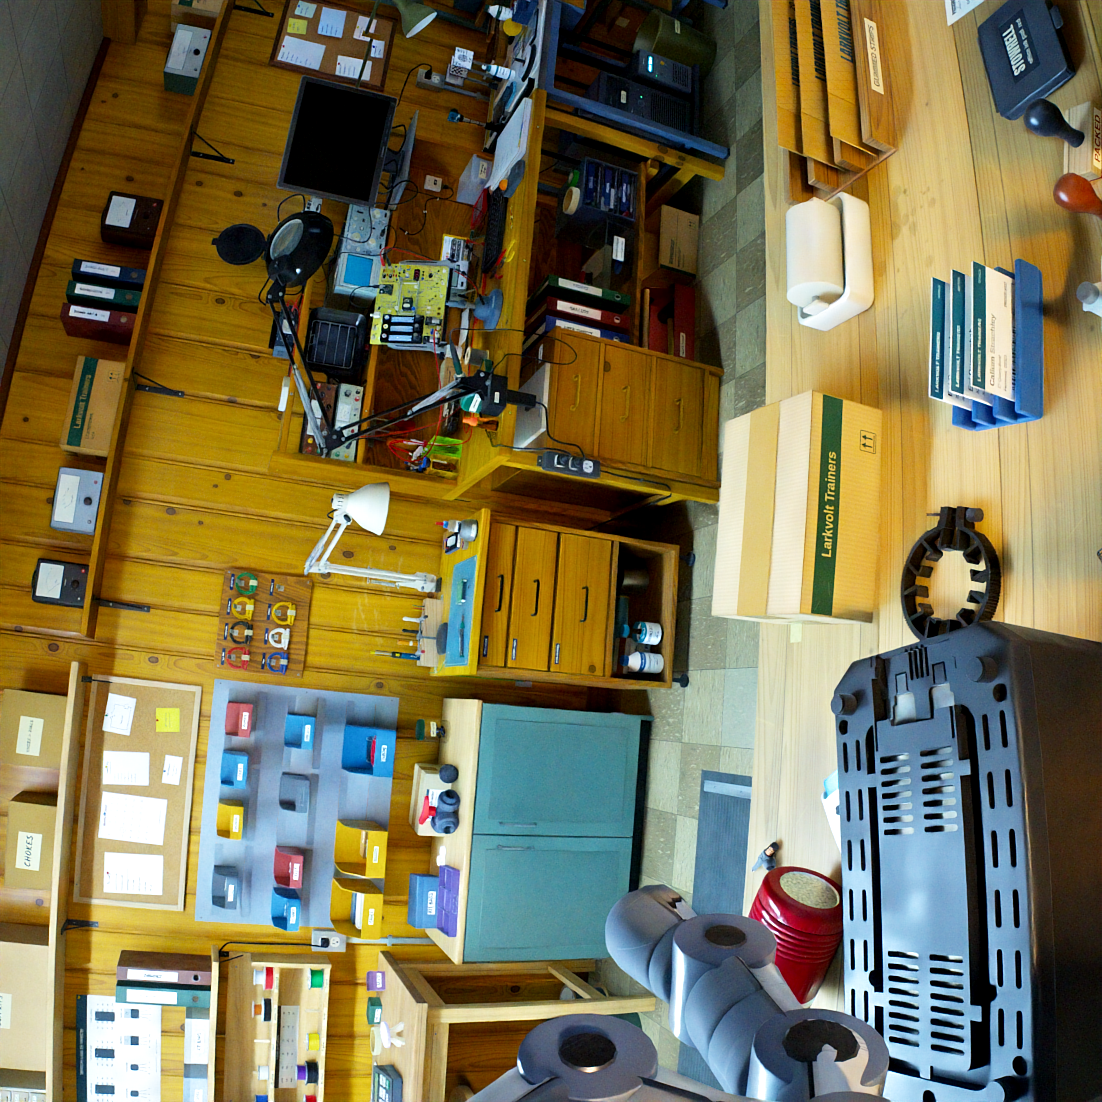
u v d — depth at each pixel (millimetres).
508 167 2726
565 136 3139
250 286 3013
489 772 2699
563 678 2611
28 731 2356
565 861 2747
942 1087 415
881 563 773
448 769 2768
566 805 2775
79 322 2614
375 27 3330
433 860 2939
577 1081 96
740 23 2983
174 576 2791
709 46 3120
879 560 777
